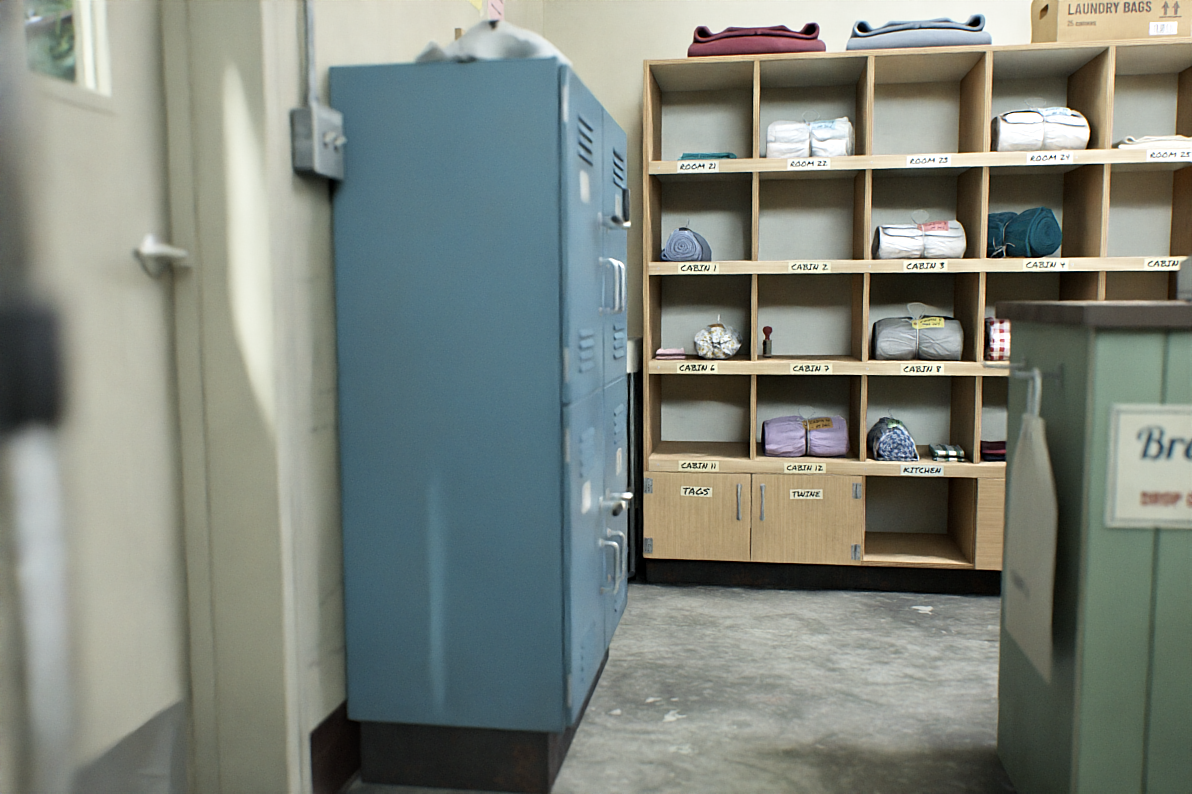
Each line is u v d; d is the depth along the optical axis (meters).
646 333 3.331
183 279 1.676
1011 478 1.861
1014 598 1.809
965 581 3.298
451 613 1.946
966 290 3.355
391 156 1.878
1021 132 3.130
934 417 3.625
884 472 3.245
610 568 2.396
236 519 1.720
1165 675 1.568
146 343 1.614
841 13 3.559
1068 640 1.653
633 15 3.670
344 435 1.945
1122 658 1.576
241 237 1.671
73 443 1.446
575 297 1.911
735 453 3.459
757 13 3.603
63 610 0.387
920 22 3.165
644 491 3.358
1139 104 3.424
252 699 1.748
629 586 3.398
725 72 3.357
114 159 1.530
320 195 1.876
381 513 1.948
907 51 3.124
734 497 3.318
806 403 3.690
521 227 1.853
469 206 1.865
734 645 2.814
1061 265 3.104
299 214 1.792
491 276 1.871
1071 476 1.647
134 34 1.575
